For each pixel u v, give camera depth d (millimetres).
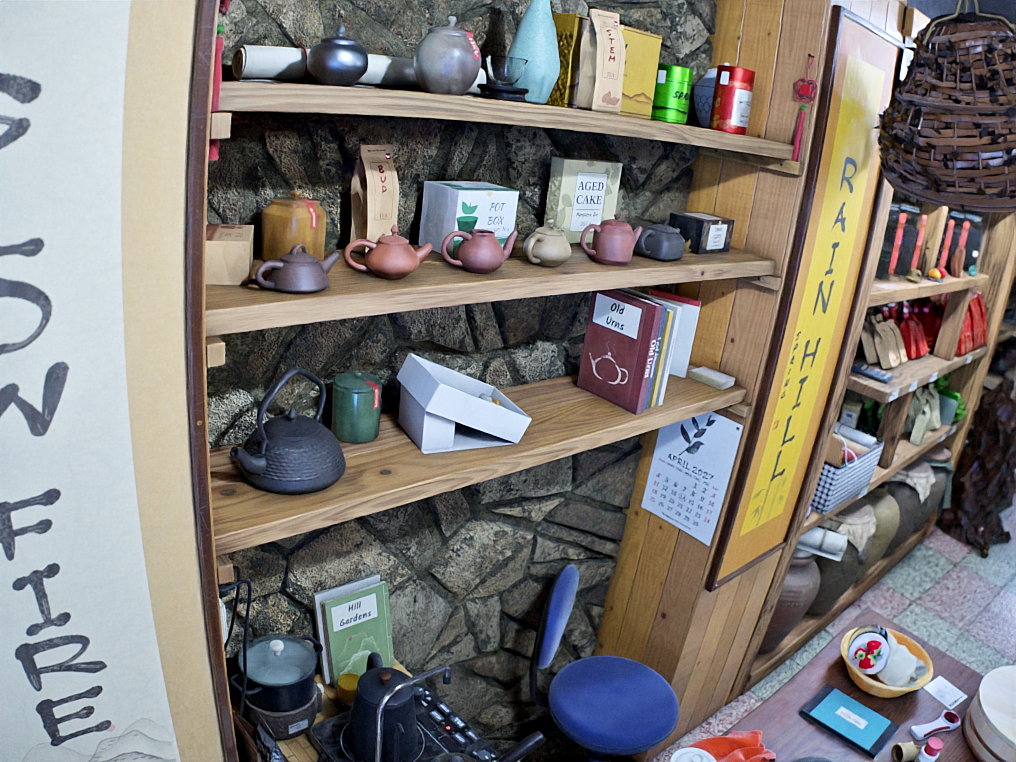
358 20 1133
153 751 997
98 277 740
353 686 1477
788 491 2131
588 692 1942
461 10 1251
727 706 2571
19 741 840
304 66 1013
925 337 3148
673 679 2134
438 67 1001
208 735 1057
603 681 1989
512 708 2183
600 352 1616
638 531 2155
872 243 1950
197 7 696
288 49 1000
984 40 1282
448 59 996
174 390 845
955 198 1402
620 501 2127
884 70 1681
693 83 1696
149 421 837
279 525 1060
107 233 729
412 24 1201
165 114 722
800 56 1534
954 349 2997
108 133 690
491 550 1823
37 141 644
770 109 1623
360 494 1153
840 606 3054
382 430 1370
